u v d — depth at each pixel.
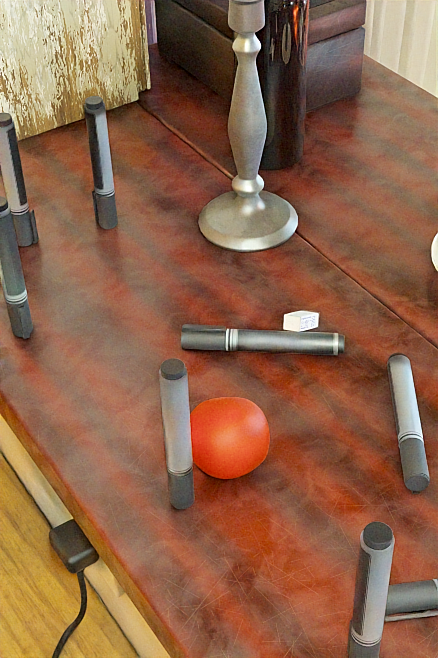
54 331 0.937
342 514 0.776
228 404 0.786
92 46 1.161
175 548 0.758
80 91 1.185
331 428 0.840
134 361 0.905
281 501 0.787
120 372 0.895
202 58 1.228
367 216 1.052
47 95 1.164
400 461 0.813
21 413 0.862
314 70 1.167
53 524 1.081
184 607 0.721
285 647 0.696
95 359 0.908
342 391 0.871
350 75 1.203
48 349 0.919
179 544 0.760
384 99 1.222
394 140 1.156
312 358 0.901
